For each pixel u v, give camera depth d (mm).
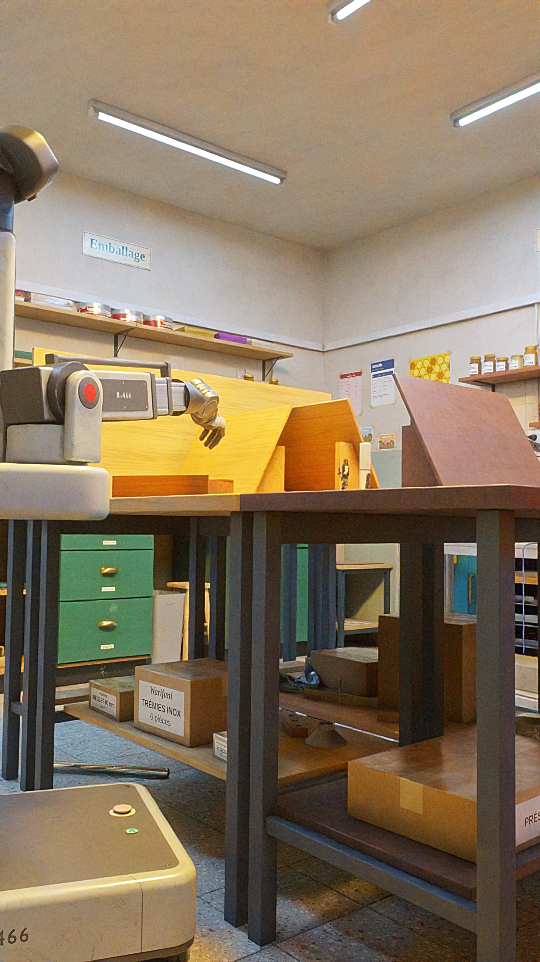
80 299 4610
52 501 1301
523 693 3161
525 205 4619
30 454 1358
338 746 1956
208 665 2154
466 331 4901
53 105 3875
